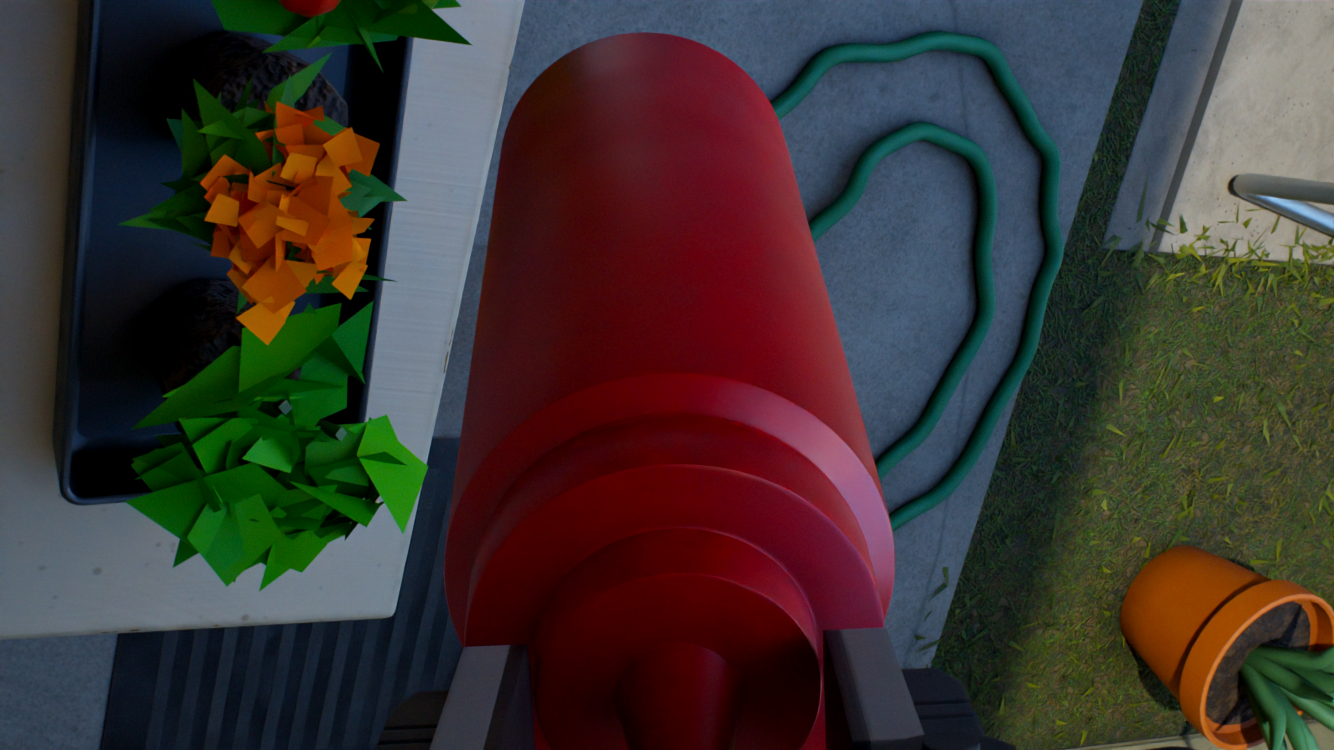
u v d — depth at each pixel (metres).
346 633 1.720
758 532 0.217
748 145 0.318
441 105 0.657
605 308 0.246
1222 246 2.084
